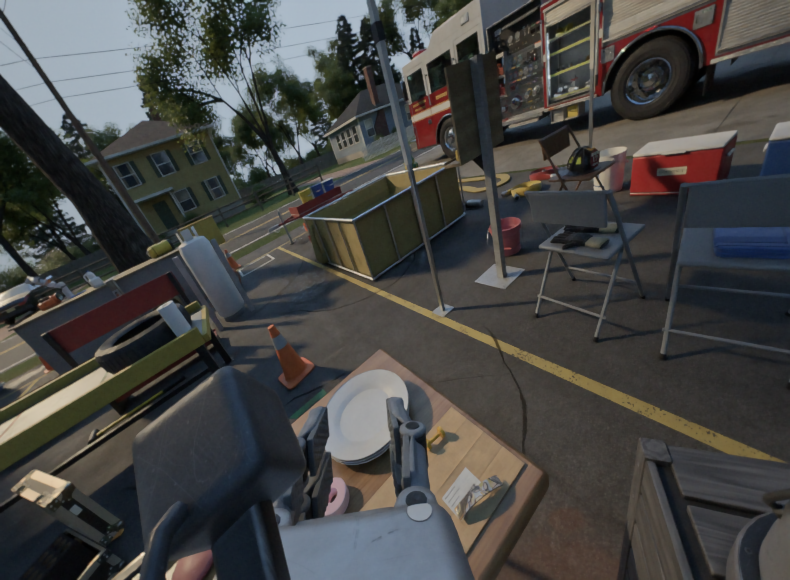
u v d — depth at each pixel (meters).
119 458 2.275
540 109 6.115
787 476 0.323
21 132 5.265
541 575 0.944
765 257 1.078
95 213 6.040
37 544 1.837
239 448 0.052
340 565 0.079
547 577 0.936
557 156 4.865
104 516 1.444
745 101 3.850
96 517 1.418
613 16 4.544
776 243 1.065
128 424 2.257
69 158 5.734
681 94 4.391
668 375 1.319
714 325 1.437
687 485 0.346
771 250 1.063
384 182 5.152
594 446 1.191
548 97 5.797
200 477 0.050
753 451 1.008
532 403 1.439
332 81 47.217
